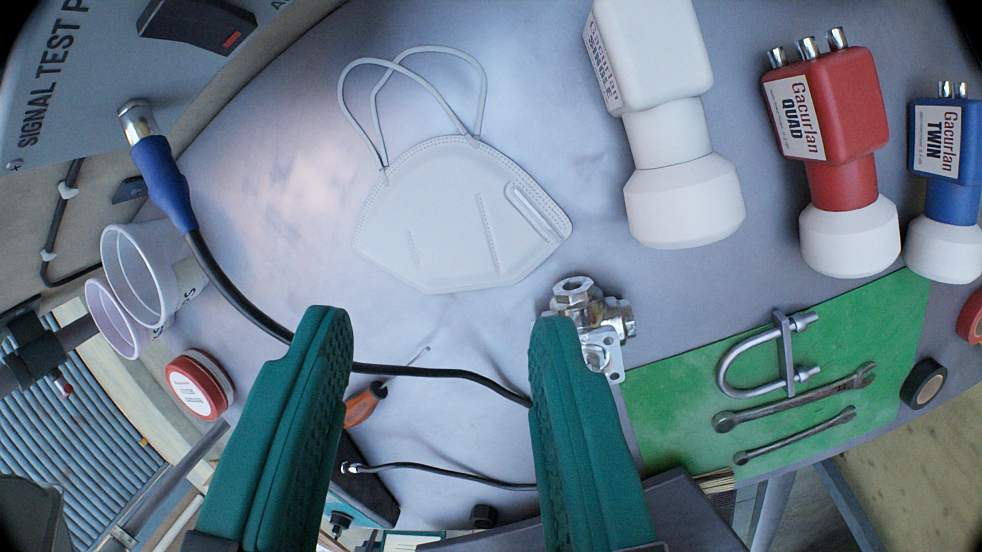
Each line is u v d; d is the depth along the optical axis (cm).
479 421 29.0
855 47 8.8
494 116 17.7
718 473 28.0
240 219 23.0
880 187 14.8
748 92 14.6
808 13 11.6
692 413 25.2
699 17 13.3
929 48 9.6
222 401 31.3
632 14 10.3
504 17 15.0
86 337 27.5
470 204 19.5
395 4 15.2
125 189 19.1
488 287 22.4
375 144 19.2
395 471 35.1
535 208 19.3
